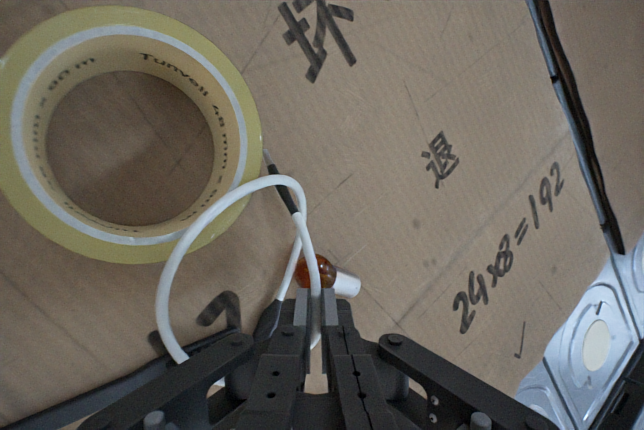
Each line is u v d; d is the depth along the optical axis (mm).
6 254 164
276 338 137
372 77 250
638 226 420
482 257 309
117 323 186
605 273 412
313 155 233
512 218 324
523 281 337
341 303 174
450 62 282
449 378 115
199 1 196
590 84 358
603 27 362
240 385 132
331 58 234
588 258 384
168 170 194
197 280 203
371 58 248
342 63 238
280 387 104
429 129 275
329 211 240
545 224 348
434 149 279
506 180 318
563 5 332
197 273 203
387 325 267
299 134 228
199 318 205
